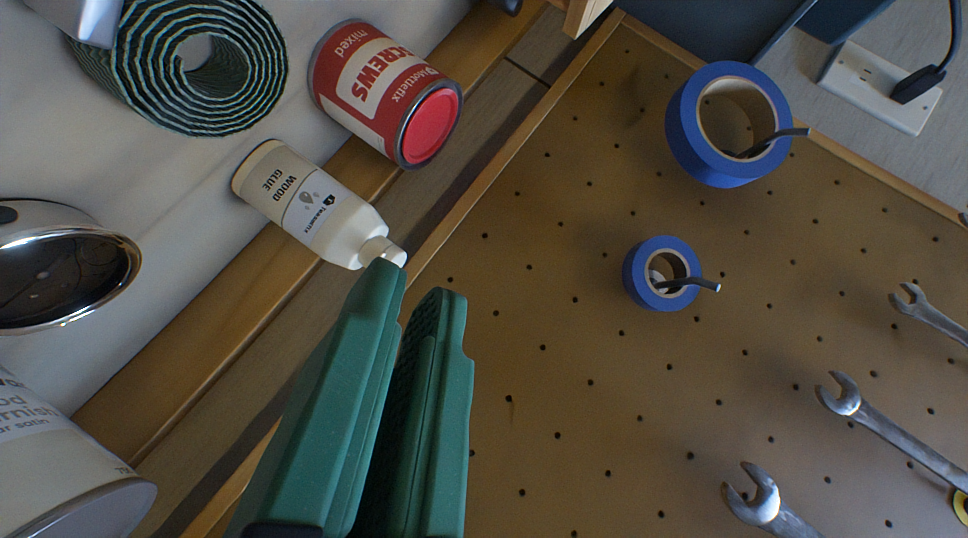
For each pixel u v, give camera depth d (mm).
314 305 346
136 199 238
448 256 340
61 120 189
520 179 361
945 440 329
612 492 303
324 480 70
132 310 284
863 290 356
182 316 320
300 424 73
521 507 296
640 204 363
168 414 303
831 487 314
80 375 284
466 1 397
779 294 350
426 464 85
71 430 221
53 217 194
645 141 379
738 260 355
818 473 316
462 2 392
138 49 173
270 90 236
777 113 335
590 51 398
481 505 295
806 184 379
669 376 327
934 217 378
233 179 282
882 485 317
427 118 300
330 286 351
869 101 425
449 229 343
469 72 392
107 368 299
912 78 410
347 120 294
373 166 362
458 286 334
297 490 67
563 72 390
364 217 278
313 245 276
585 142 375
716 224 363
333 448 74
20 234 178
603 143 376
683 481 308
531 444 307
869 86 429
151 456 312
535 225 351
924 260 366
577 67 392
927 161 420
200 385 309
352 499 72
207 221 289
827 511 310
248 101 229
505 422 310
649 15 400
